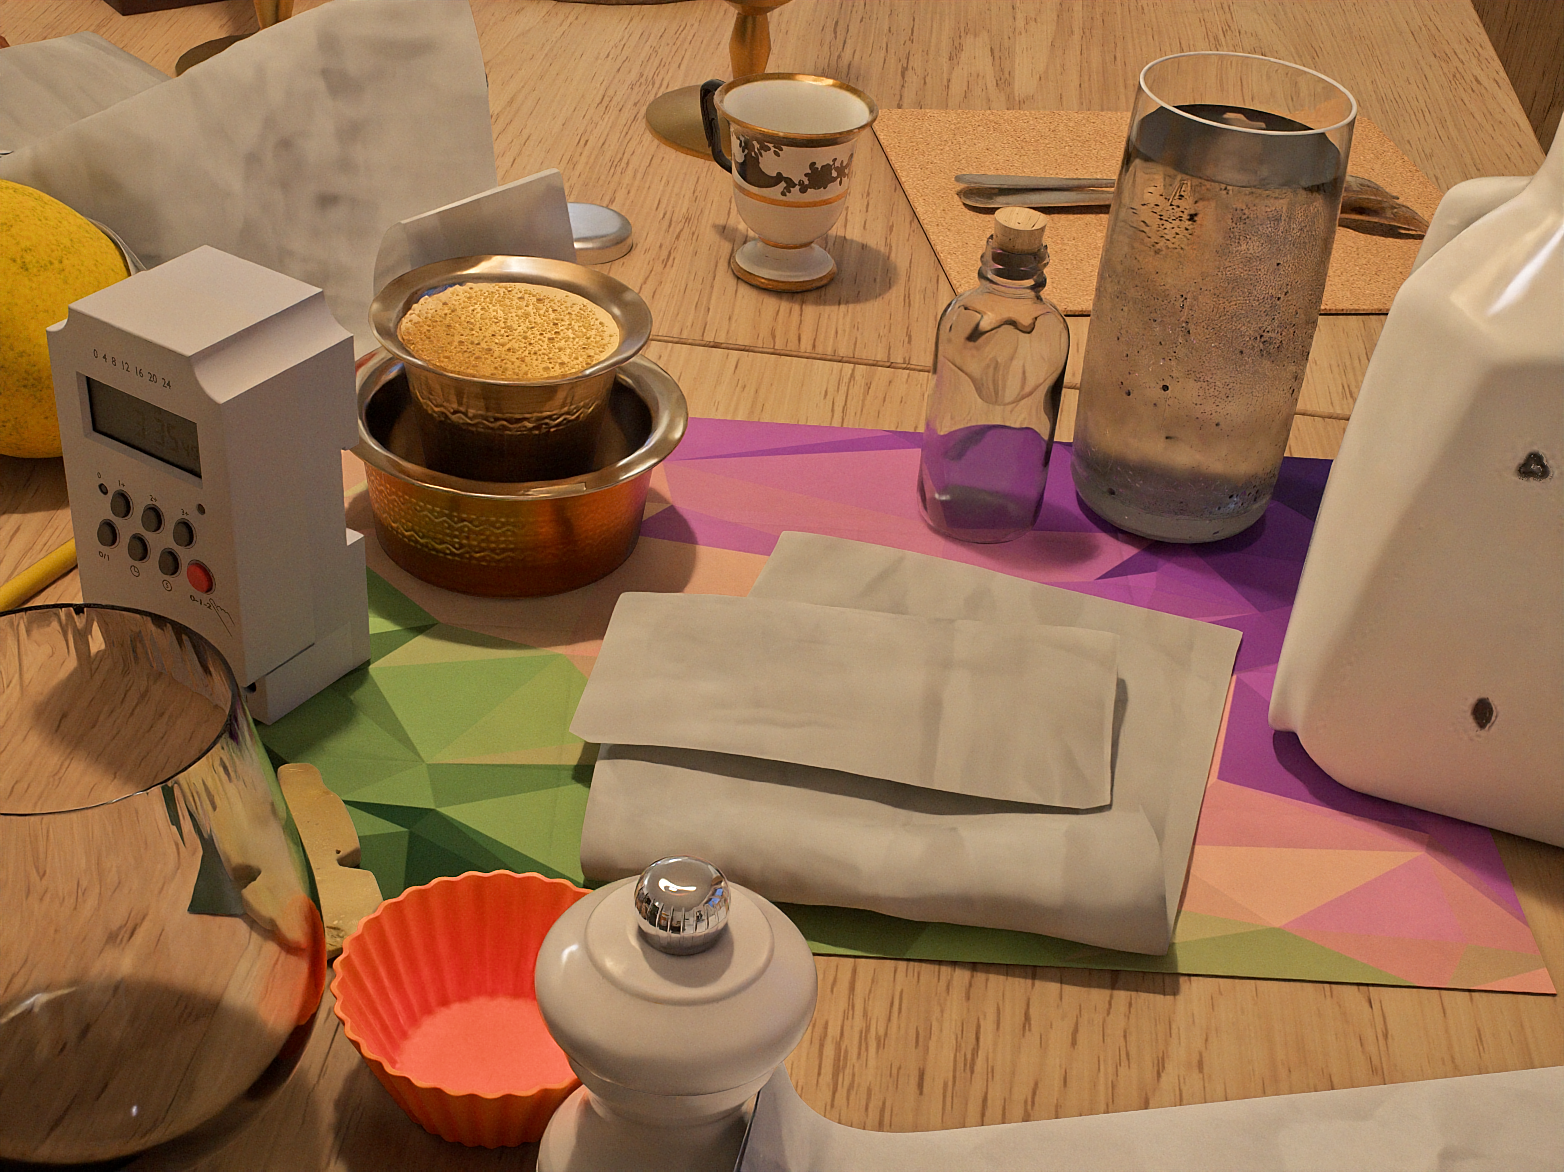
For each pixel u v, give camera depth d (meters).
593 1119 0.435
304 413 0.565
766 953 0.416
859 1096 0.506
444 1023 0.512
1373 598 0.575
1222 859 0.583
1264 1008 0.540
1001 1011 0.532
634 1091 0.412
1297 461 0.759
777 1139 0.443
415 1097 0.470
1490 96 1.067
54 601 0.638
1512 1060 0.532
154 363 0.545
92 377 0.561
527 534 0.638
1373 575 0.572
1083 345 0.820
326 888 0.537
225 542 0.561
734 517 0.702
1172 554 0.704
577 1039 0.406
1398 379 0.561
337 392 0.573
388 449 0.638
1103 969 0.546
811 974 0.422
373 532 0.679
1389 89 1.064
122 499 0.574
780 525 0.700
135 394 0.555
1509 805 0.592
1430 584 0.568
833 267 0.848
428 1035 0.508
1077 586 0.685
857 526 0.703
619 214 0.862
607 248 0.842
